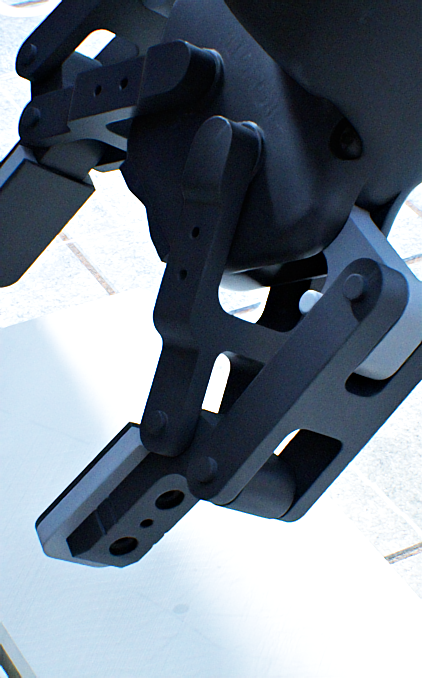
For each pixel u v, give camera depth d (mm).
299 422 331
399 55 323
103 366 531
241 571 463
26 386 522
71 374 528
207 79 368
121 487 364
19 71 425
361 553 469
